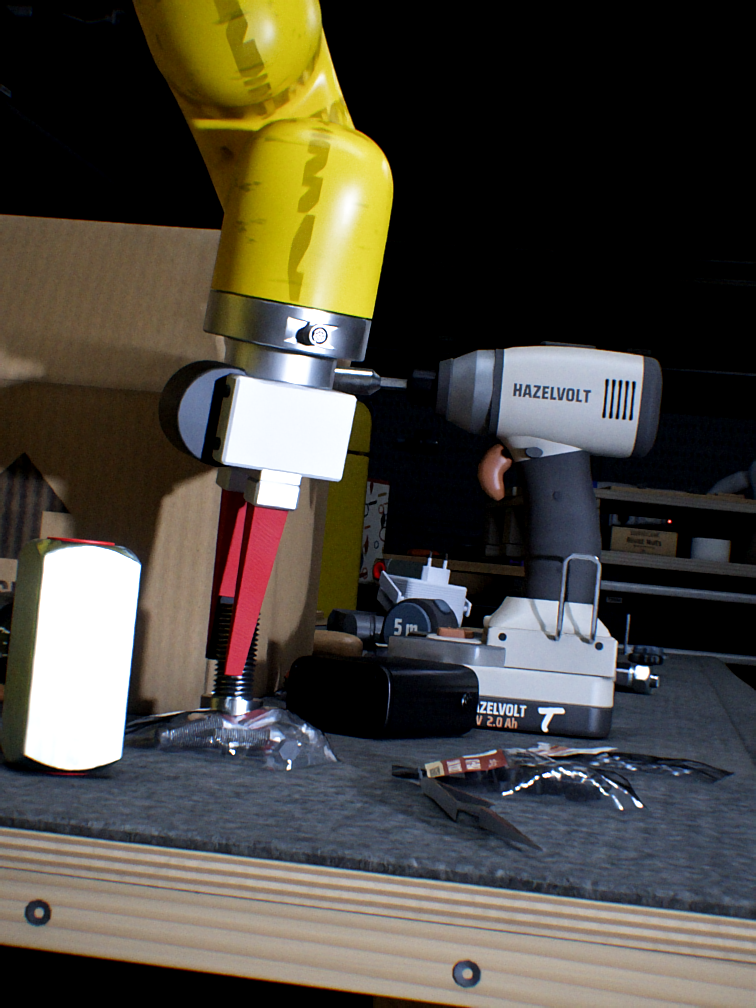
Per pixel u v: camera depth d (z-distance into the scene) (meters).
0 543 0.957
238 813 0.619
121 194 5.816
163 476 0.950
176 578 0.946
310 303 0.816
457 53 6.577
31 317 0.979
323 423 0.835
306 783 0.722
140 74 6.987
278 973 0.557
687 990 0.537
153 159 6.104
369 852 0.560
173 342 0.967
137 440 0.952
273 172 0.812
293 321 0.816
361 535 4.441
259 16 0.798
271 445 0.827
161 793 0.651
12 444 0.959
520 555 4.228
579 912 0.543
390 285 6.522
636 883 0.549
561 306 6.405
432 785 0.708
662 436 6.507
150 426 0.952
